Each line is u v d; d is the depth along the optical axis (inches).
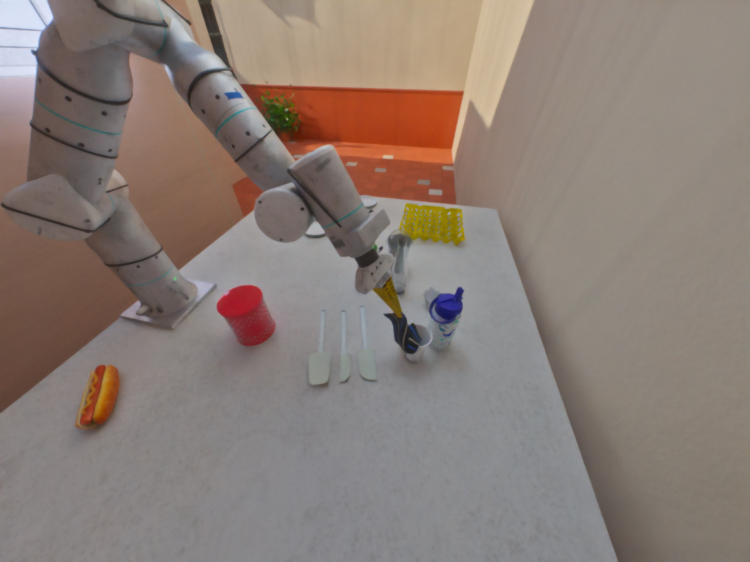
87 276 45.96
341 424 21.76
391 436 21.10
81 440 20.71
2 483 18.62
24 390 40.32
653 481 16.89
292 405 22.90
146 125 51.69
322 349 26.86
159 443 20.59
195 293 32.37
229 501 17.95
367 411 22.57
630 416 19.18
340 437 21.01
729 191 15.14
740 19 15.96
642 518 17.23
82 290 45.56
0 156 34.72
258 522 17.16
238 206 81.08
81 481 18.73
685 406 15.71
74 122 16.33
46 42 14.25
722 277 14.84
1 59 34.54
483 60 116.72
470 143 117.53
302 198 17.43
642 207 20.90
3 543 16.35
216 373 25.15
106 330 28.94
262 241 43.04
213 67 17.00
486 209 52.83
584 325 25.50
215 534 16.72
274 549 16.23
